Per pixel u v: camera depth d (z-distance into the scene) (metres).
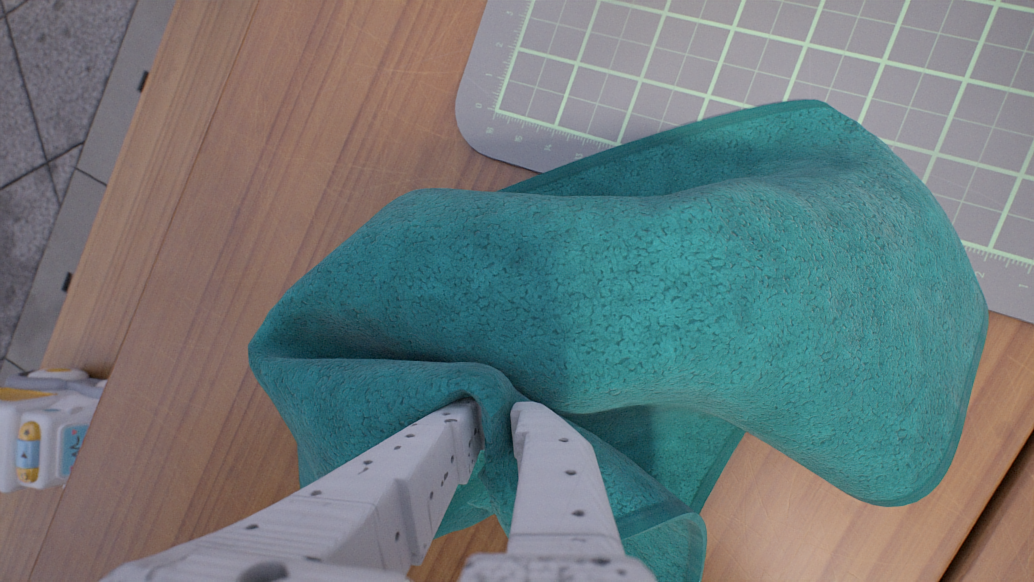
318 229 0.234
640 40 0.198
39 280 1.283
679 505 0.124
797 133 0.180
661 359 0.111
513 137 0.210
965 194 0.174
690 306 0.110
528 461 0.085
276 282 0.239
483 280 0.117
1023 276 0.170
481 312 0.117
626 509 0.115
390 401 0.107
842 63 0.182
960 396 0.143
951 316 0.144
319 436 0.119
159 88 0.615
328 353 0.146
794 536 0.189
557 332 0.114
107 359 0.635
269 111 0.240
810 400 0.122
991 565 0.175
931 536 0.179
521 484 0.079
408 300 0.122
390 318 0.126
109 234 0.633
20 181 1.298
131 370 0.259
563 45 0.205
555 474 0.081
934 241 0.143
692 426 0.191
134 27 1.213
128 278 0.627
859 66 0.181
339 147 0.231
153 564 0.060
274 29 0.239
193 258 0.250
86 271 0.642
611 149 0.198
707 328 0.110
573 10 0.204
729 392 0.120
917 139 0.177
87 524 0.266
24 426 0.497
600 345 0.113
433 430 0.097
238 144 0.244
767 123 0.185
